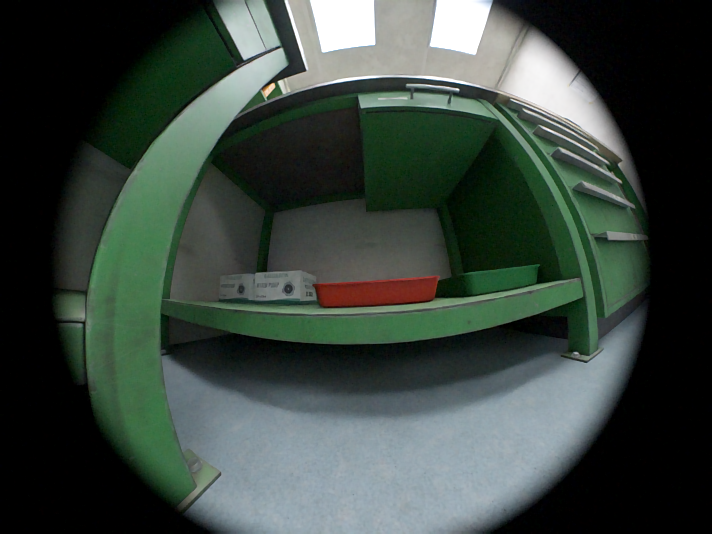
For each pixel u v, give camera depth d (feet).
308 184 2.554
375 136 1.209
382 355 1.376
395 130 1.128
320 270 2.747
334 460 0.306
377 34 1.834
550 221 0.610
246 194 2.539
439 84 0.869
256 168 1.975
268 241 2.946
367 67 2.930
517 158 0.757
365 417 0.545
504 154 1.052
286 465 0.263
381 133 1.172
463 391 0.589
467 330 0.509
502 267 1.434
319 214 3.031
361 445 0.375
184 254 1.349
